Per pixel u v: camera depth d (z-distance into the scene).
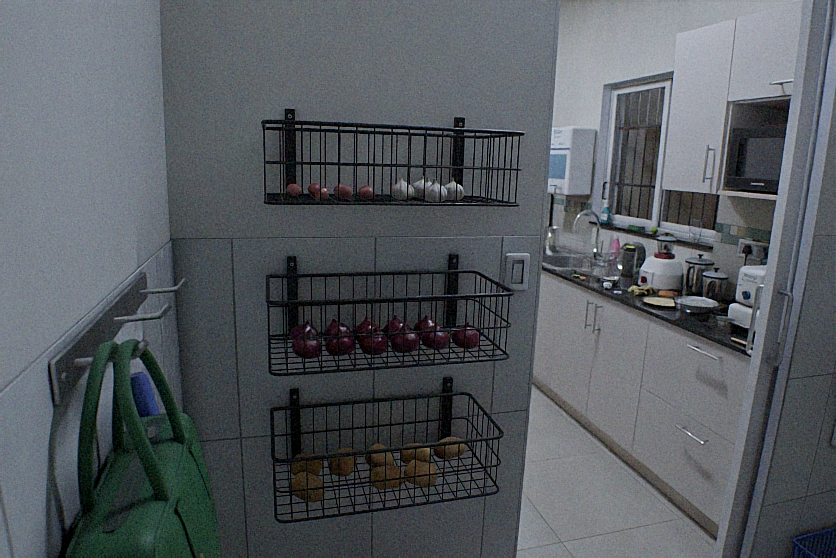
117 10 0.696
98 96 0.618
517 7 1.162
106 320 0.599
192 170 1.058
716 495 2.161
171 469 0.542
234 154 1.073
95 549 0.420
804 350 1.611
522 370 1.350
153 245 0.913
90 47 0.587
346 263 1.175
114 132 0.685
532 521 2.322
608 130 3.888
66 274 0.511
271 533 1.261
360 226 1.171
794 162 1.510
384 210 1.178
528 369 1.354
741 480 1.725
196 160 1.056
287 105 1.080
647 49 3.350
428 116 1.160
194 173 1.060
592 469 2.740
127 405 0.465
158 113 0.972
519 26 1.172
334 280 1.176
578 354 3.163
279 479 1.149
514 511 1.437
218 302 1.120
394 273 1.192
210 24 1.012
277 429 1.211
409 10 1.104
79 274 0.547
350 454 1.013
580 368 3.146
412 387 1.279
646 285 2.964
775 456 1.676
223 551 1.238
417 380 1.278
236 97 1.052
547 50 1.200
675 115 2.586
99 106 0.622
